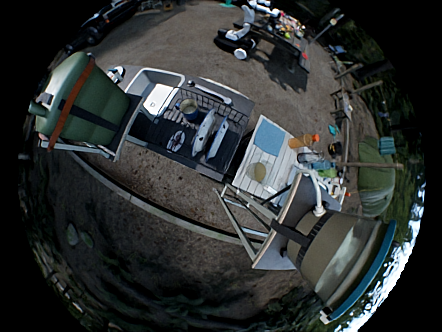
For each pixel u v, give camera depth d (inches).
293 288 76.30
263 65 57.83
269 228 28.47
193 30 47.31
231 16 48.74
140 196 52.48
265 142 27.78
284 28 27.45
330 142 70.18
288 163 29.36
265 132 27.64
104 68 38.39
